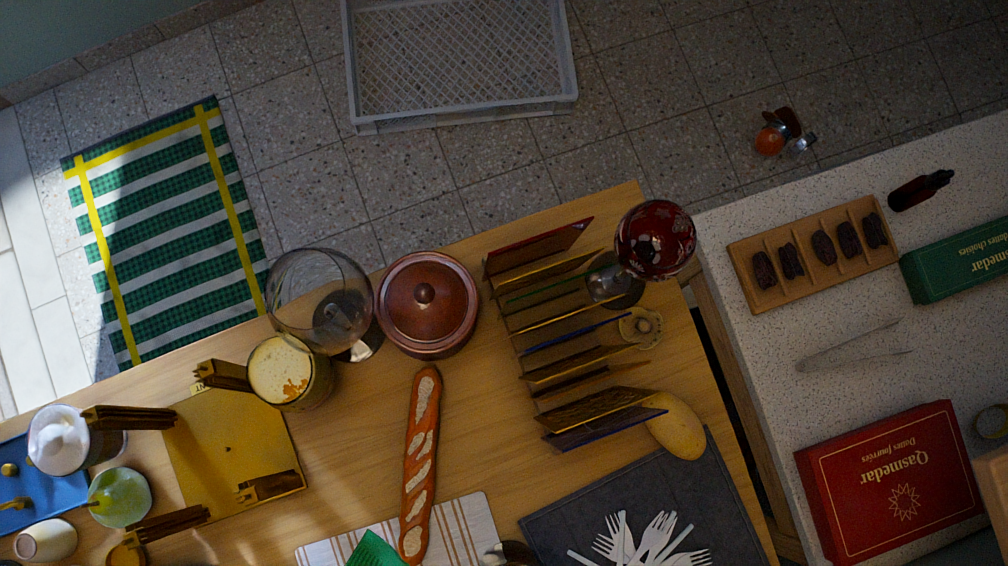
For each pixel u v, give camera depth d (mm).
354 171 1687
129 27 1607
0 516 795
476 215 1681
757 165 1686
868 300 807
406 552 773
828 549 776
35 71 1617
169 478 800
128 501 737
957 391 802
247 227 1677
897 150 814
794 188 812
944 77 1695
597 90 1694
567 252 810
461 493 799
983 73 1696
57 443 667
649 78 1695
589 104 1692
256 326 807
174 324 1670
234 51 1701
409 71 1697
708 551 792
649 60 1697
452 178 1686
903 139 1689
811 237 796
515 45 1699
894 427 753
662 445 778
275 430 796
